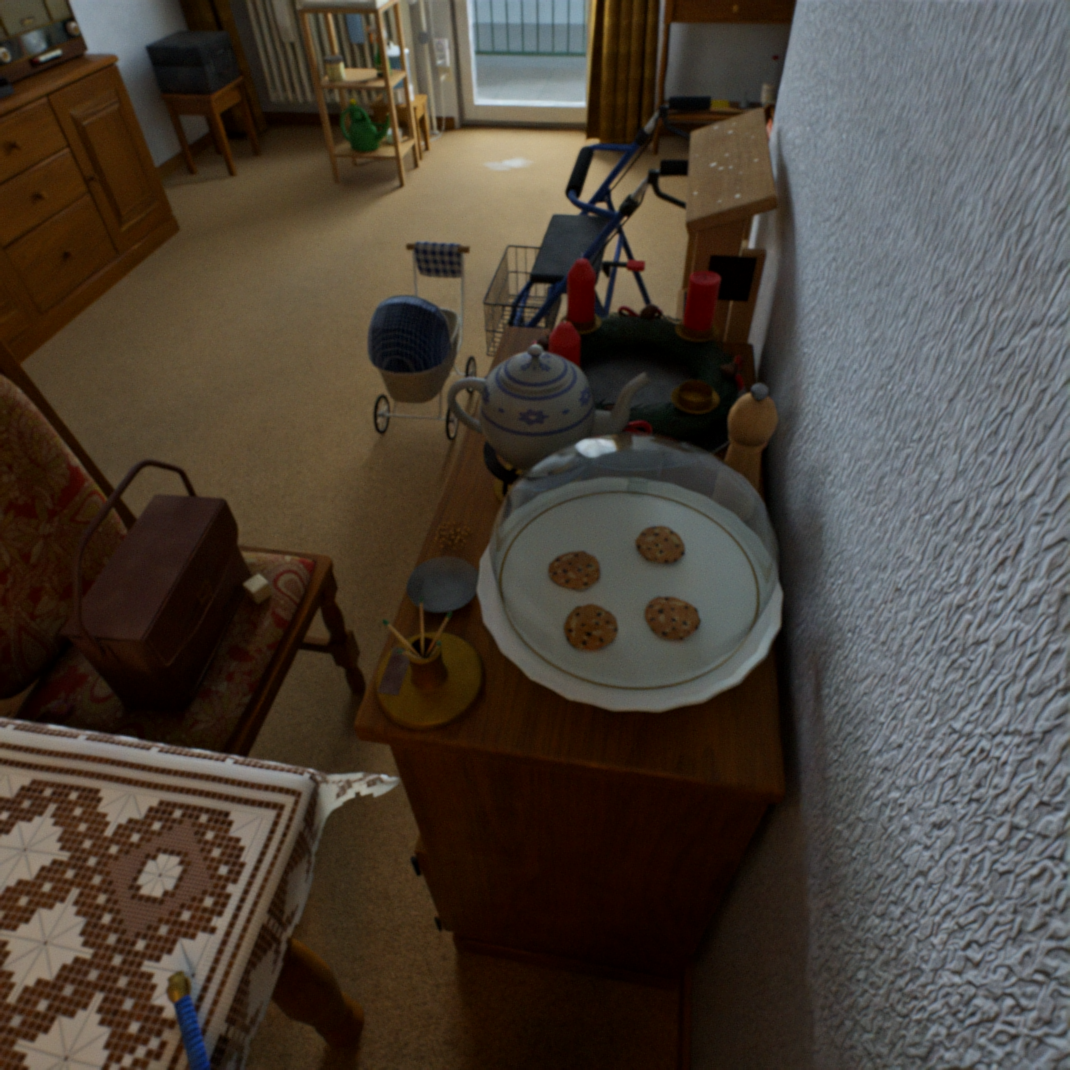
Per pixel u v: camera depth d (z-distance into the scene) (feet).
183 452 7.631
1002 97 1.345
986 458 1.255
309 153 13.948
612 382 3.621
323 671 5.676
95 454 7.644
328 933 4.367
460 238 11.123
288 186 12.789
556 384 2.582
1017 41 1.309
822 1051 1.757
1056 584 1.011
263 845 2.292
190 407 8.195
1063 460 1.026
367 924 4.396
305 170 13.317
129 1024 1.965
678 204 5.352
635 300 9.648
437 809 2.825
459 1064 3.901
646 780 2.238
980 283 1.352
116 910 2.168
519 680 2.445
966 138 1.490
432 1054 3.935
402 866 4.629
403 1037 3.992
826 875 1.872
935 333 1.542
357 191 12.548
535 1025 4.016
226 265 10.676
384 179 12.908
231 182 12.991
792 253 3.329
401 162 12.384
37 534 3.698
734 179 3.742
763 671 2.446
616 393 3.554
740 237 3.632
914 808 1.390
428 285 10.086
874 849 1.568
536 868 3.106
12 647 3.571
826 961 1.799
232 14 13.076
